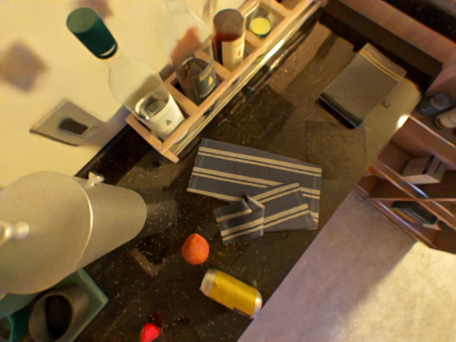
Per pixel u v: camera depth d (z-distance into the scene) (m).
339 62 0.448
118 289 0.361
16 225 0.198
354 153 0.401
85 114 0.272
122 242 0.321
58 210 0.210
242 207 0.363
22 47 0.180
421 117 0.643
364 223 1.233
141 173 0.407
